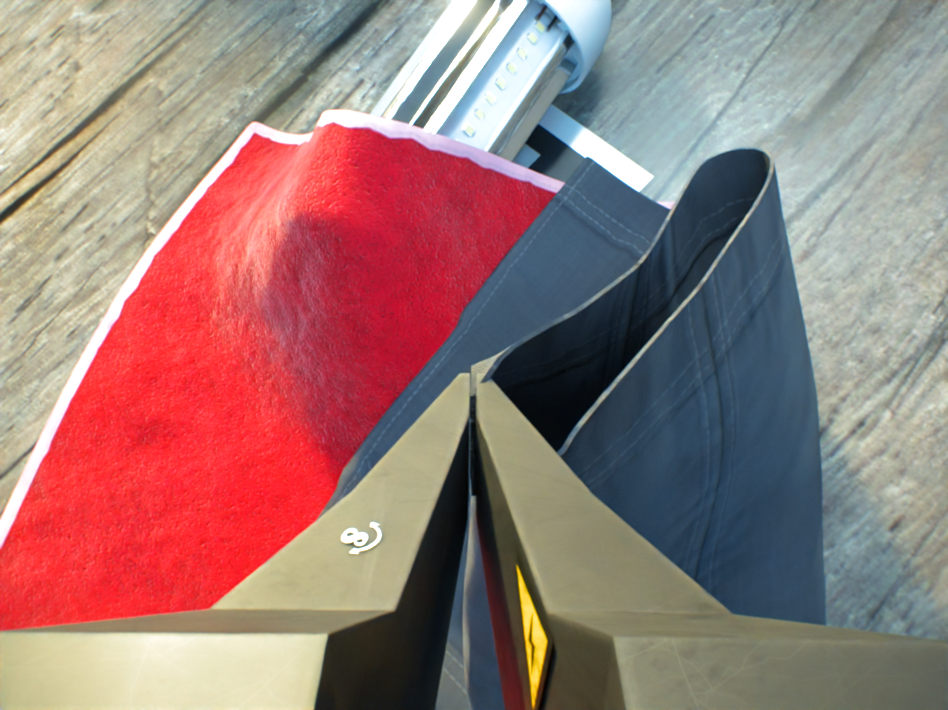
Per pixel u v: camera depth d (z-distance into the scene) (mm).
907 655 50
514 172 282
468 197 271
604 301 155
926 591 249
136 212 342
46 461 309
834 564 256
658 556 80
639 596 74
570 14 278
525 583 80
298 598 73
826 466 265
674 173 308
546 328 134
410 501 89
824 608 237
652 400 145
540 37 285
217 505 292
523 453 100
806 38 317
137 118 358
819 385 274
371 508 88
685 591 75
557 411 178
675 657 50
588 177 294
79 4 385
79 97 367
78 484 304
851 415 269
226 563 285
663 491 163
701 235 202
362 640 61
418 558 81
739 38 322
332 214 253
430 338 264
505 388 149
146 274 329
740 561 223
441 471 95
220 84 357
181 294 322
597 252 290
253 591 74
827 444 267
